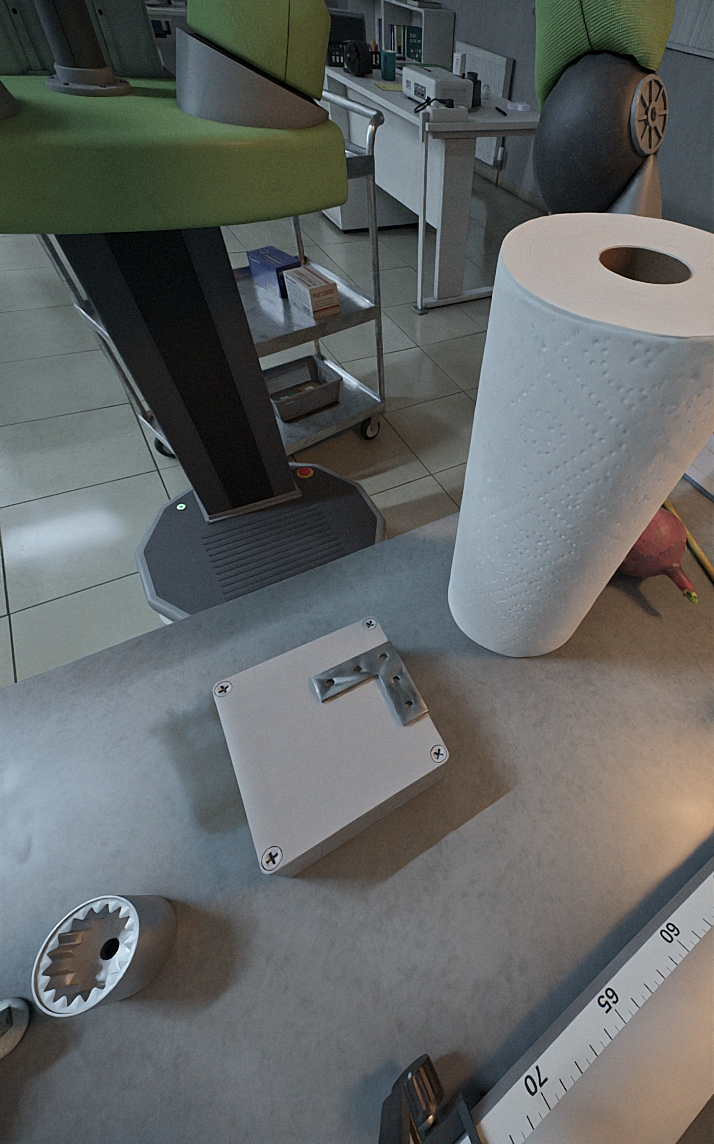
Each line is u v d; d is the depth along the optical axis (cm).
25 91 53.2
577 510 23.7
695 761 35.2
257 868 28.6
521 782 32.9
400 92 231.9
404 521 162.0
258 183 55.3
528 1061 23.1
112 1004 24.8
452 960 26.9
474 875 29.4
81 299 127.4
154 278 78.6
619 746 35.2
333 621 39.3
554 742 34.9
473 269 304.2
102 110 51.5
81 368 196.1
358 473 175.0
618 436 19.8
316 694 29.7
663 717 37.1
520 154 387.0
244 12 49.1
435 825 30.8
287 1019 25.0
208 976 25.7
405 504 167.3
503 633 36.0
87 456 165.6
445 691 36.4
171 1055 23.9
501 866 29.8
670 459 21.6
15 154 44.5
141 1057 23.8
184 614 102.7
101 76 54.8
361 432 181.9
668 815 32.7
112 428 175.9
